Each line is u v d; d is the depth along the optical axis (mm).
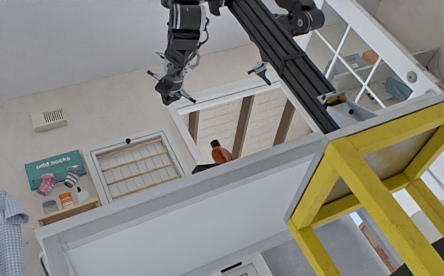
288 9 1260
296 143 1268
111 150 2671
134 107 2953
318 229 1958
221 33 3274
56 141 2706
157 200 1119
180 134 2856
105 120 2854
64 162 2603
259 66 1495
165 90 1234
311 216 894
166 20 2943
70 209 2308
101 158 2659
